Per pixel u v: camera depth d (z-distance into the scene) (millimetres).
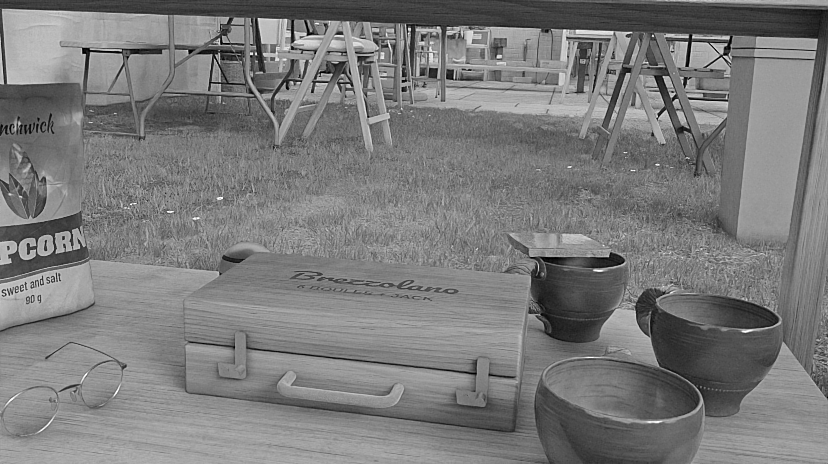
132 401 728
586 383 633
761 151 2103
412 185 2877
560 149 4147
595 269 881
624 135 5020
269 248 1901
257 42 7476
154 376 784
